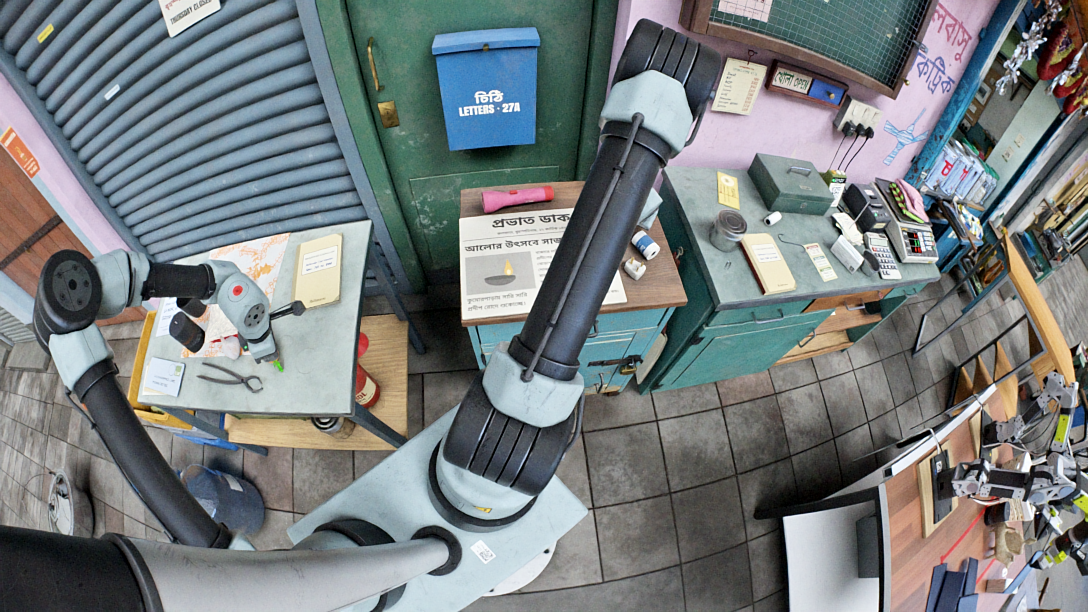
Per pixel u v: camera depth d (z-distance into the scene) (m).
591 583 1.158
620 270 0.902
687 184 1.035
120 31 0.362
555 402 0.402
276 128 0.926
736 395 1.527
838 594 0.833
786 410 1.483
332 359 0.774
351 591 0.200
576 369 0.420
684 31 0.728
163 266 0.388
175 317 0.695
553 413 0.409
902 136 0.931
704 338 1.044
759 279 0.862
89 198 0.720
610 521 1.281
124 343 1.509
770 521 1.236
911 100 0.770
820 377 1.556
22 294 0.836
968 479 0.425
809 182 0.964
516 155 1.201
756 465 1.365
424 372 1.567
